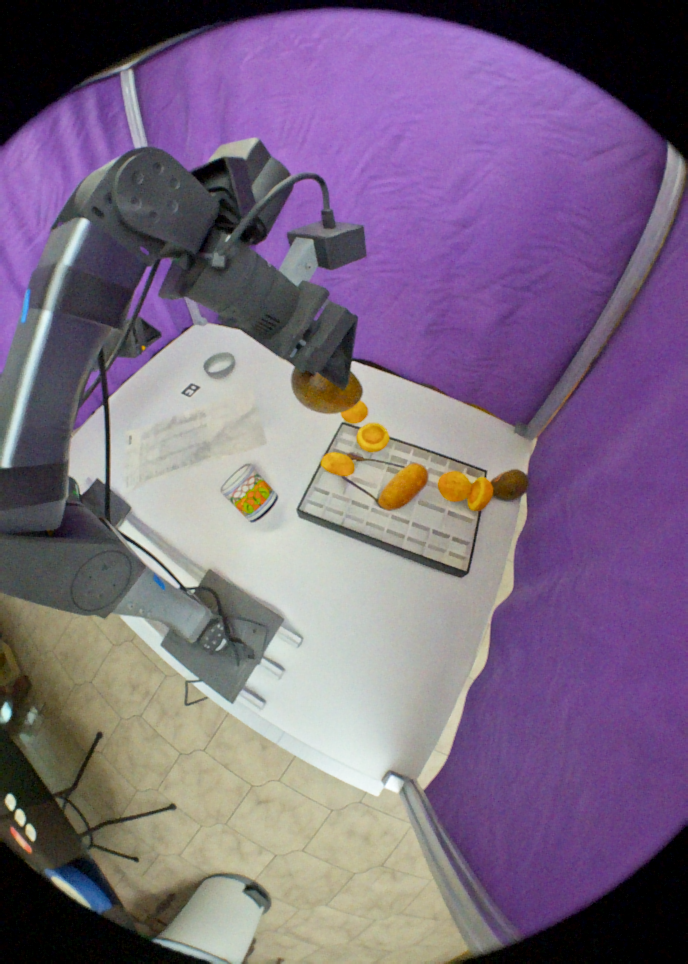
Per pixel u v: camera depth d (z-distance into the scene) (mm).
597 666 218
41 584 126
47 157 233
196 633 351
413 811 290
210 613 374
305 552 599
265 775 890
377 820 789
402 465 684
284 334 237
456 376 746
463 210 408
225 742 951
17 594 110
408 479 582
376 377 848
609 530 309
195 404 814
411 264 563
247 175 136
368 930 446
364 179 434
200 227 129
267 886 601
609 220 264
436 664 489
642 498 256
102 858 522
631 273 292
